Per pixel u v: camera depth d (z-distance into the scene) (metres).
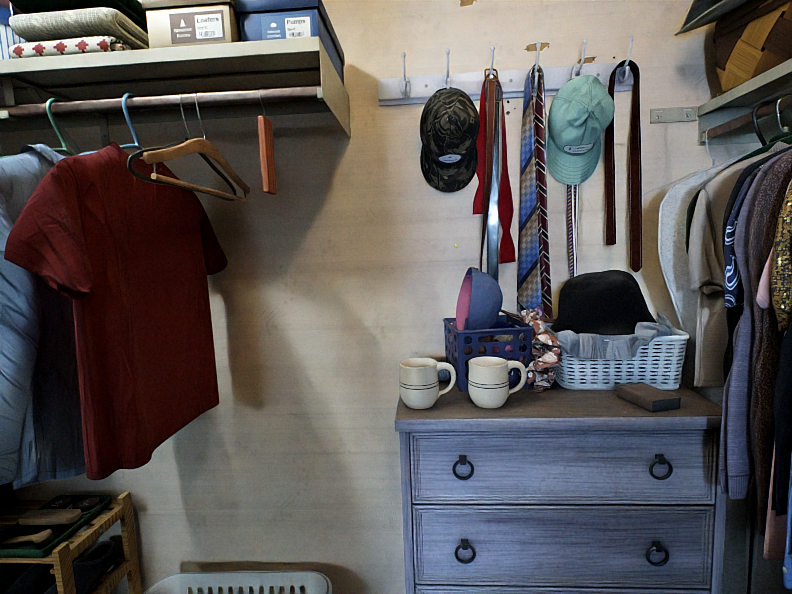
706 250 0.850
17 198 0.814
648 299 1.204
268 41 0.859
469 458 0.869
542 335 0.980
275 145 1.220
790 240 0.612
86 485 1.390
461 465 0.872
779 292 0.623
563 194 1.185
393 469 1.314
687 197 0.954
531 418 0.839
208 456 1.349
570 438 0.850
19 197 0.817
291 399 1.308
